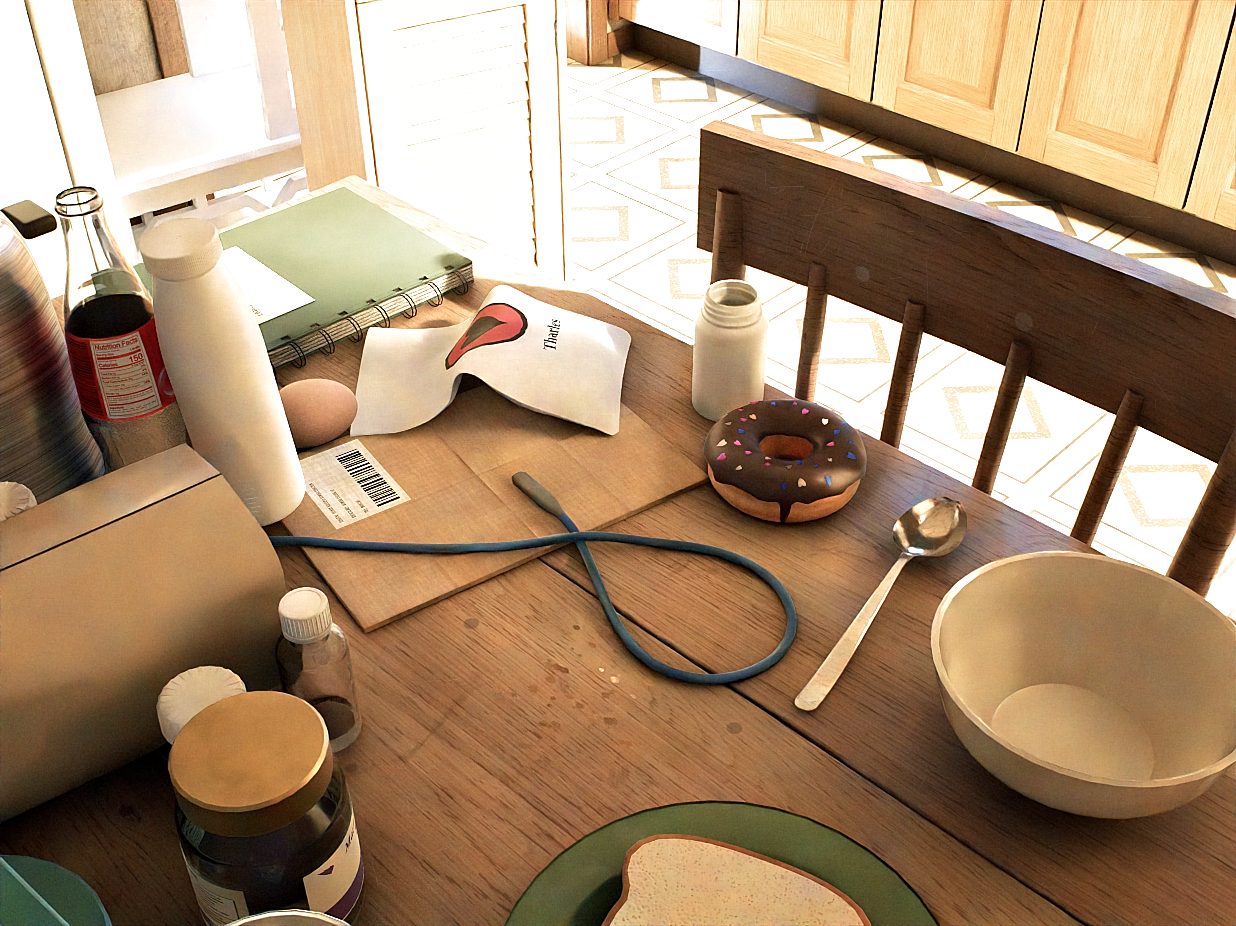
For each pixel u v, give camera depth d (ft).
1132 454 6.988
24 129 5.144
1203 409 2.575
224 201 7.440
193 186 7.292
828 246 3.024
